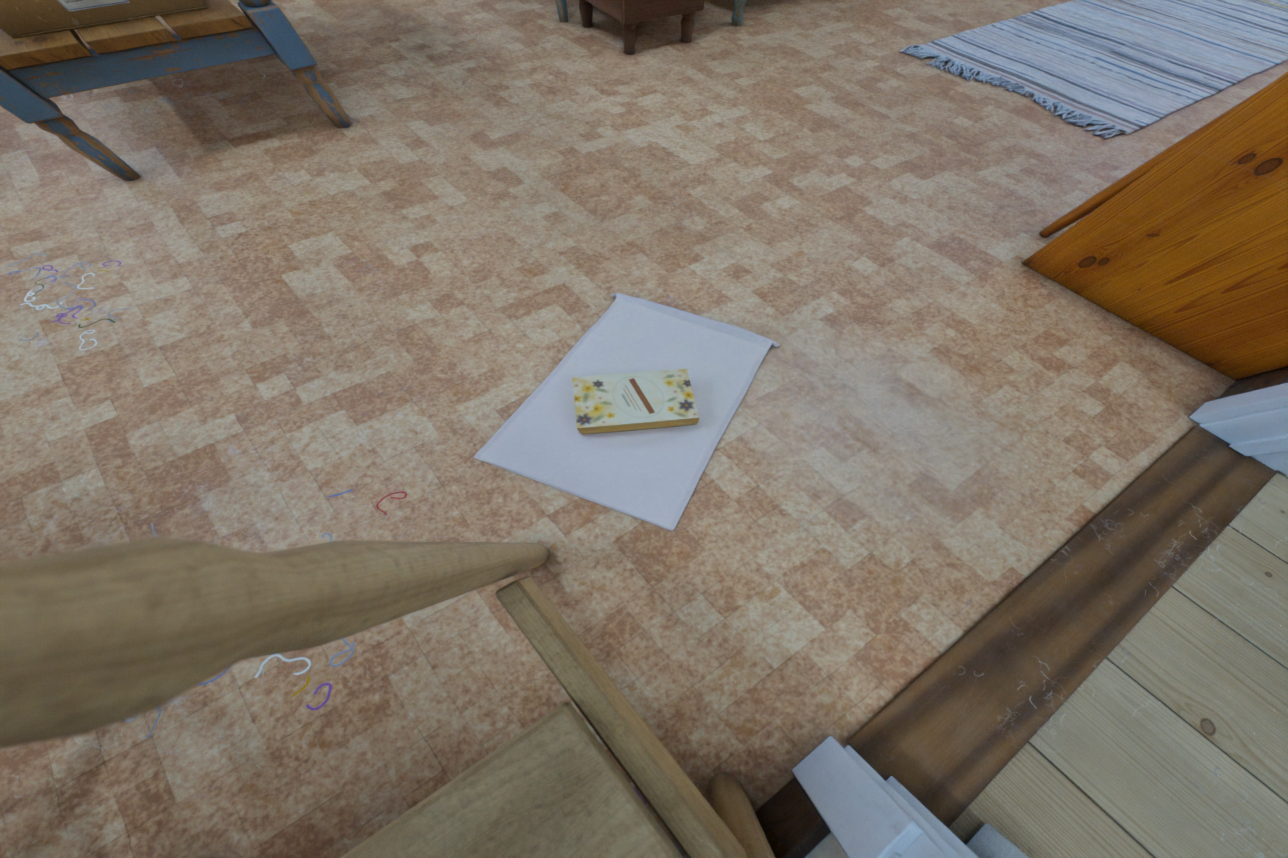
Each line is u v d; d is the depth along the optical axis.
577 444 0.568
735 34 1.179
